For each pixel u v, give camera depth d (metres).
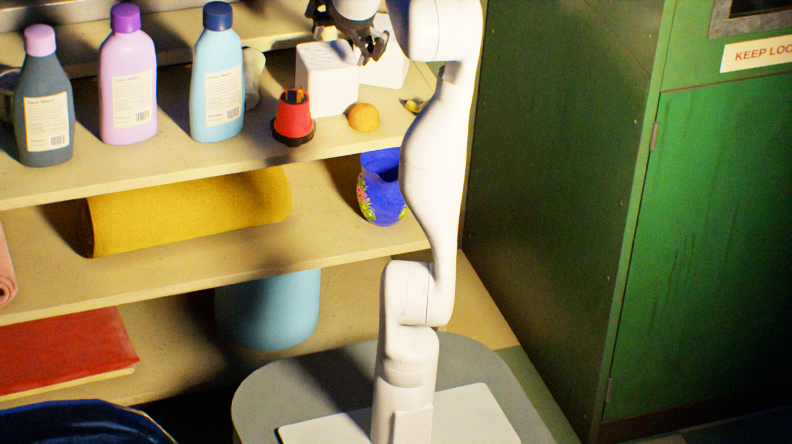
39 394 3.157
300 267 3.127
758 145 2.970
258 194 3.128
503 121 3.391
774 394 3.372
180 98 3.081
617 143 2.950
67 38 3.091
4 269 2.952
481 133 3.505
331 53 3.054
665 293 3.103
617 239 3.009
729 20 2.784
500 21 3.326
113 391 3.174
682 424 3.329
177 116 3.039
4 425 0.783
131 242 3.065
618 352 3.150
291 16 3.194
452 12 2.411
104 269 3.073
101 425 0.796
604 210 3.038
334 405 2.893
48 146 2.877
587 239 3.122
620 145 2.941
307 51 3.053
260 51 3.149
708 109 2.883
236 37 2.905
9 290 2.954
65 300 3.004
